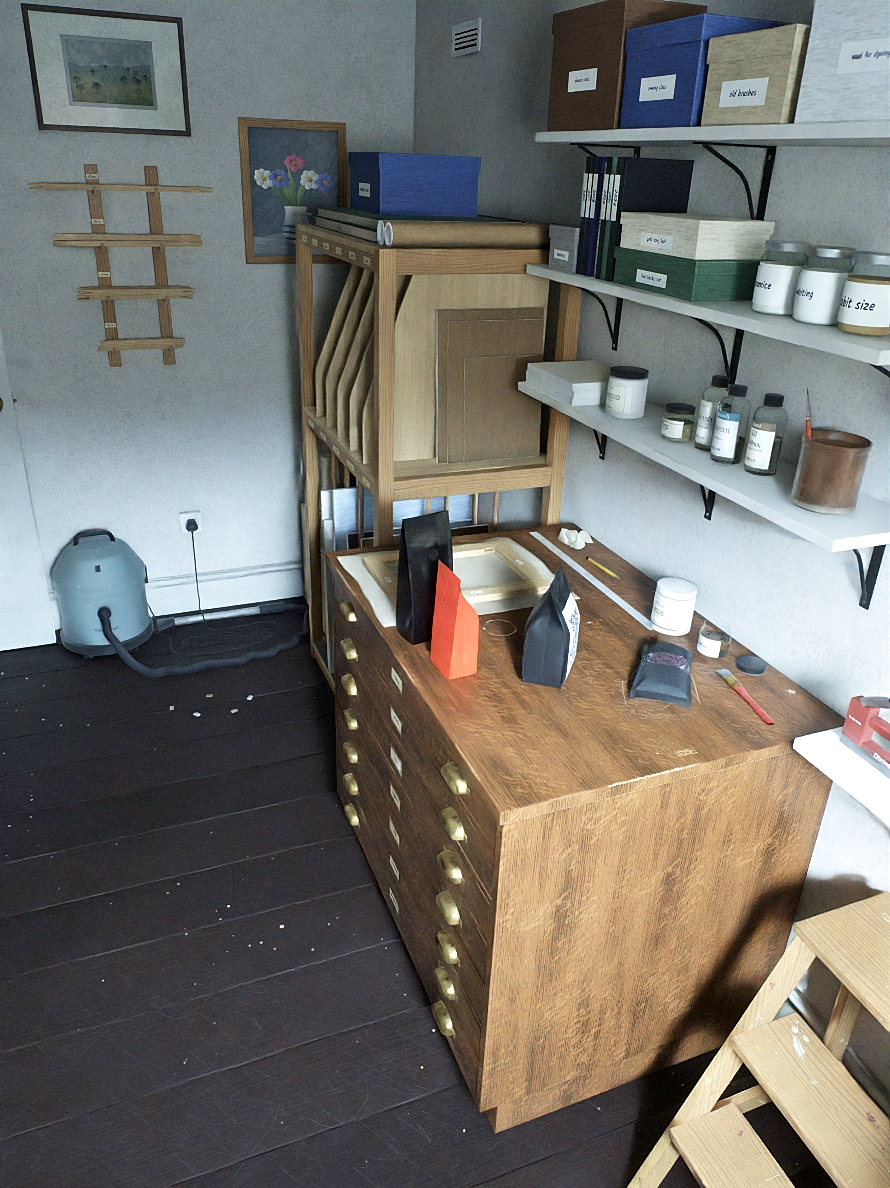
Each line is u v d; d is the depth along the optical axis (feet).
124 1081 6.266
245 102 10.394
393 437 7.745
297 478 12.597
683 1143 5.317
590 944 5.528
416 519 5.997
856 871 5.820
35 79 9.491
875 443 5.224
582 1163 5.866
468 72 9.565
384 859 7.356
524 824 4.843
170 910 7.704
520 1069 5.814
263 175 10.740
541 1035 5.742
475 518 9.797
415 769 6.186
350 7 10.389
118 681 11.007
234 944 7.397
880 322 4.512
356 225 8.005
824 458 4.868
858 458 4.839
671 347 6.912
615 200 6.196
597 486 8.220
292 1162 5.803
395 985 7.087
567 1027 5.815
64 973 7.071
